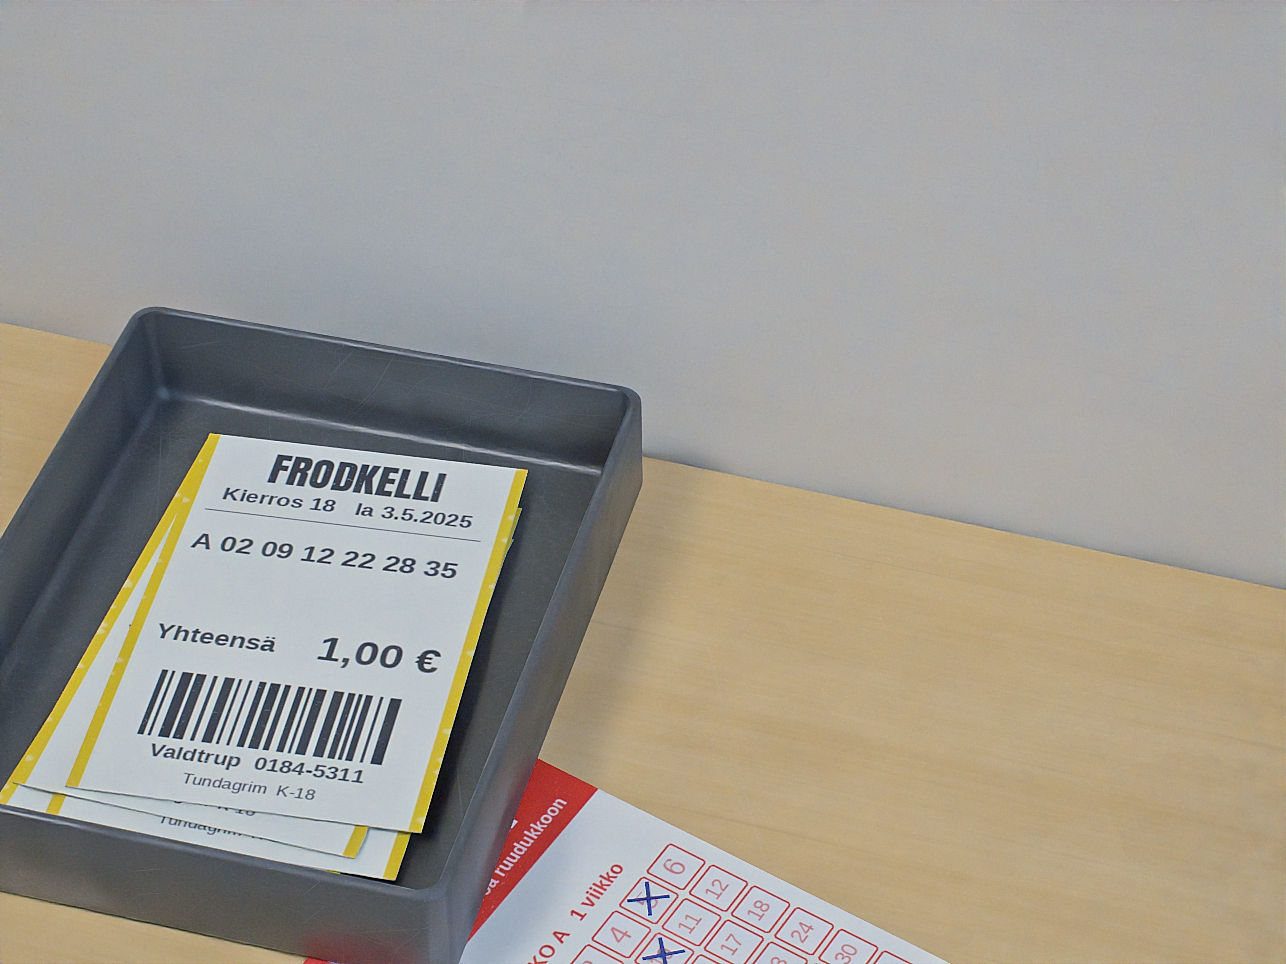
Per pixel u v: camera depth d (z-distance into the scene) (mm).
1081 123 647
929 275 688
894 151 667
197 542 716
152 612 700
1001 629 707
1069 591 716
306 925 629
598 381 743
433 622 697
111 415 734
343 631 695
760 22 654
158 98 722
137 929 646
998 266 681
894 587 717
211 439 742
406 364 733
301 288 751
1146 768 677
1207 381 686
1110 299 678
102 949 642
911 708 690
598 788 673
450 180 712
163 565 711
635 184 696
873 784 674
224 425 753
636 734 684
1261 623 708
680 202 696
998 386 705
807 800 670
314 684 683
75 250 766
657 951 640
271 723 675
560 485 736
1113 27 628
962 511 737
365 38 690
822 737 683
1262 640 704
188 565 711
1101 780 674
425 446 747
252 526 720
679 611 711
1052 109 647
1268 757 679
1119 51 632
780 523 732
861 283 696
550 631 666
